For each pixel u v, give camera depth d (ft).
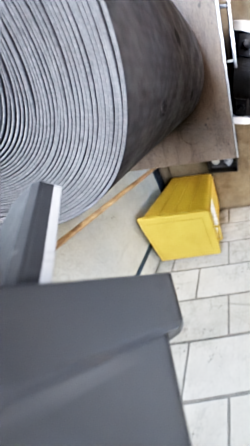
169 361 0.197
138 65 0.402
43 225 0.219
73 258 2.277
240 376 2.592
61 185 0.462
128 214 3.514
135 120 0.435
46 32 0.300
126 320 0.185
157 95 0.540
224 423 2.223
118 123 0.398
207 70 1.435
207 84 1.490
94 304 0.173
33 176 0.440
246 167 5.307
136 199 3.847
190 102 1.127
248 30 3.073
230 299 3.564
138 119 0.450
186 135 1.704
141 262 3.698
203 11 1.236
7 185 0.443
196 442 2.111
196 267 4.257
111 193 3.126
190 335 3.088
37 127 0.380
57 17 0.293
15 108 0.358
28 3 0.279
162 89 0.573
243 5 3.350
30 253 0.187
